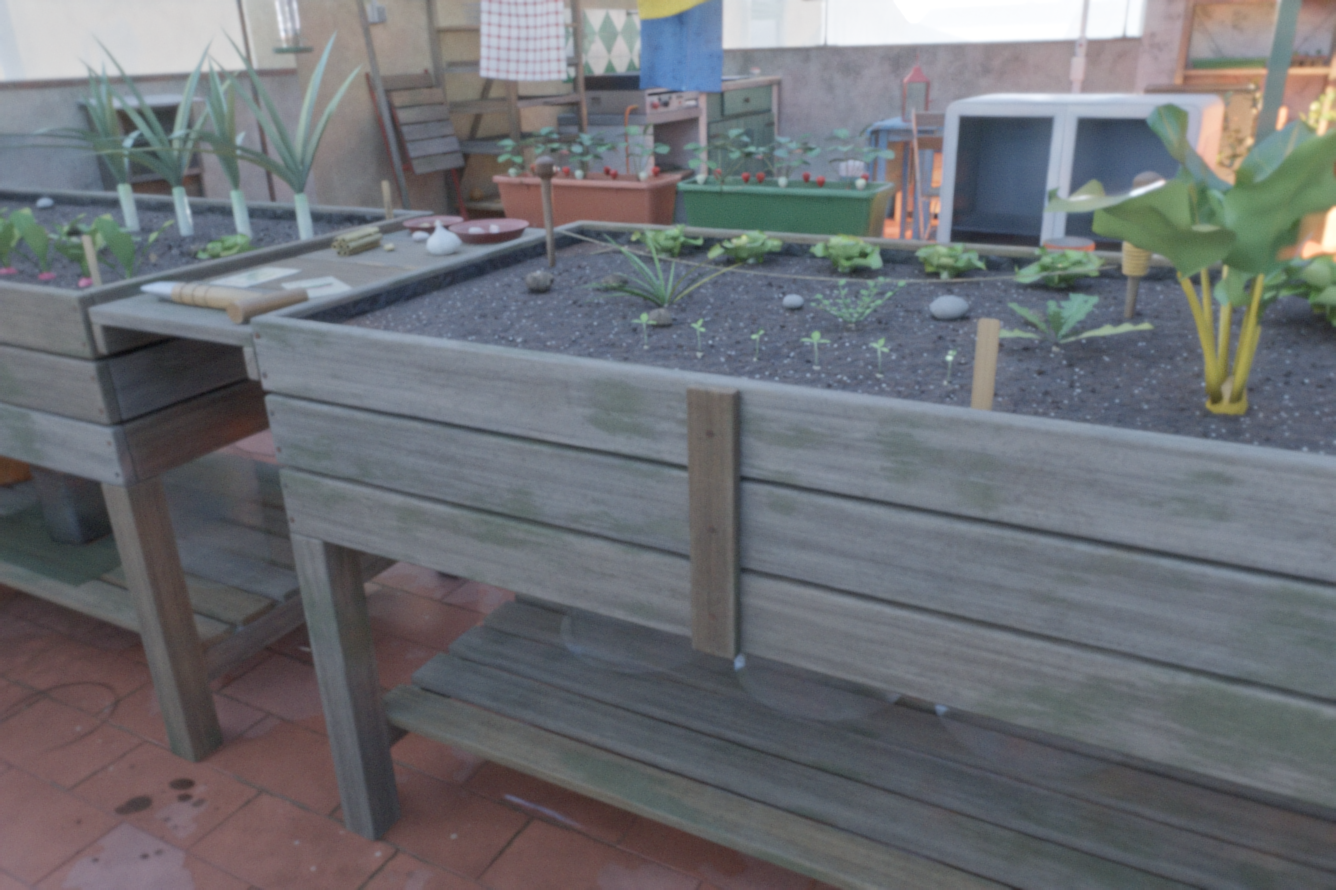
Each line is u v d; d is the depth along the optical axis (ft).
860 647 3.165
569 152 10.392
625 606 3.579
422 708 4.872
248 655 5.773
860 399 2.890
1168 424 2.929
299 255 5.589
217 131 5.946
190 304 4.502
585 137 10.266
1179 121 3.025
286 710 5.906
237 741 5.650
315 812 5.108
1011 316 4.114
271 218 7.138
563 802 5.117
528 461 3.561
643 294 4.407
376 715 4.759
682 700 4.868
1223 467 2.477
